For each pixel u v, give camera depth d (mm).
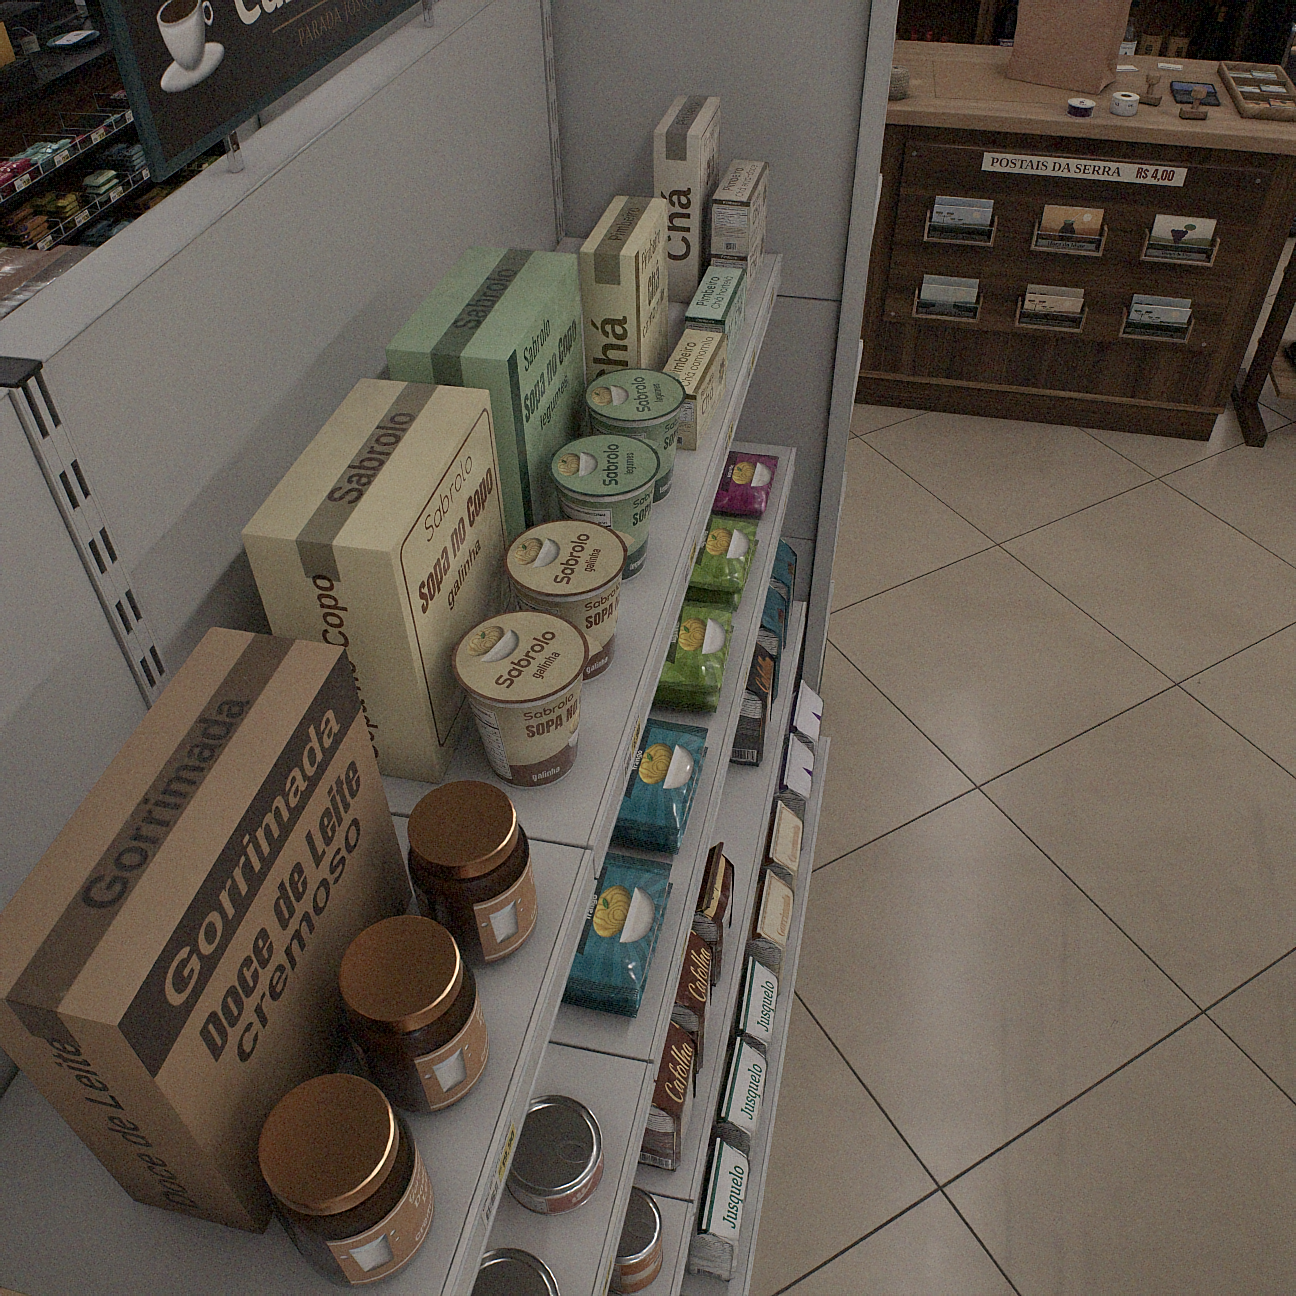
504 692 758
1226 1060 1896
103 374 677
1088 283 3013
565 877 776
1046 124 2778
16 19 3354
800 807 1827
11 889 659
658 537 1053
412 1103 639
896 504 3076
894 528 2997
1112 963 2039
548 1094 972
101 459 687
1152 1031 1939
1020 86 2960
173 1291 584
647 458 959
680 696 1297
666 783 1147
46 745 673
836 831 2270
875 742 2443
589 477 940
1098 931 2088
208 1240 603
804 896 1850
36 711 661
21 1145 642
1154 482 3136
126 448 709
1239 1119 1820
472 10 1154
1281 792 2321
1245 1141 1793
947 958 2054
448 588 797
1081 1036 1936
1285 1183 1742
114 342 683
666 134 1263
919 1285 1650
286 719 569
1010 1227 1708
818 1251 1689
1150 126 2730
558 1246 880
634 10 1372
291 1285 586
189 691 584
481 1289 824
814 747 1915
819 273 1550
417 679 763
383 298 1042
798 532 1855
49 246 2961
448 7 1165
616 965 1000
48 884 496
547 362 956
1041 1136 1810
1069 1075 1885
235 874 524
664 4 1360
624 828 1158
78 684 695
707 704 1291
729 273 1310
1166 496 3087
